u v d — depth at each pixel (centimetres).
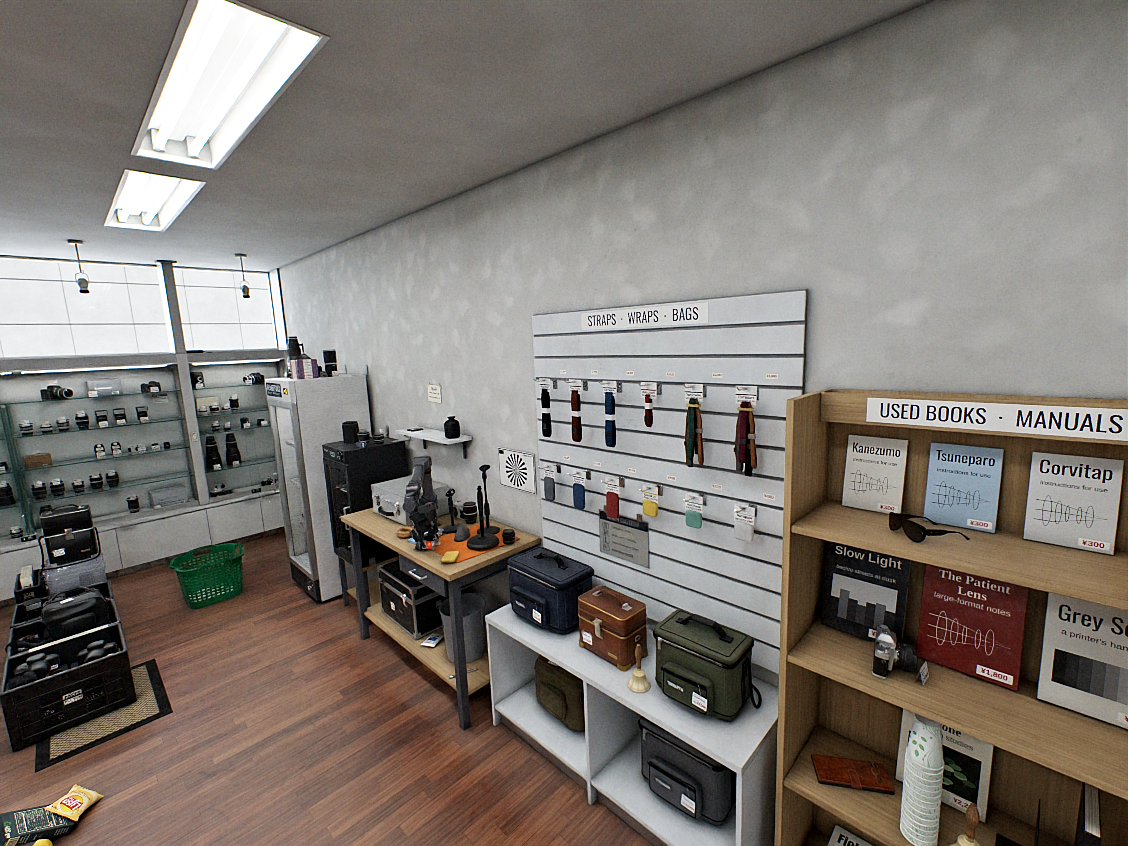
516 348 249.1
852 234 140.7
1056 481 115.8
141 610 356.6
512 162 220.2
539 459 248.5
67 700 242.6
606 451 214.5
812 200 146.6
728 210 164.5
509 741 226.8
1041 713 115.1
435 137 190.6
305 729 238.6
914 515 129.7
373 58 137.1
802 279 151.5
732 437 171.9
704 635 167.6
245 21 130.4
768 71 150.1
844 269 143.3
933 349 131.4
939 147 124.9
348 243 364.4
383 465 324.4
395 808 196.0
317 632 320.3
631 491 206.7
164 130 182.4
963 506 127.4
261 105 161.8
